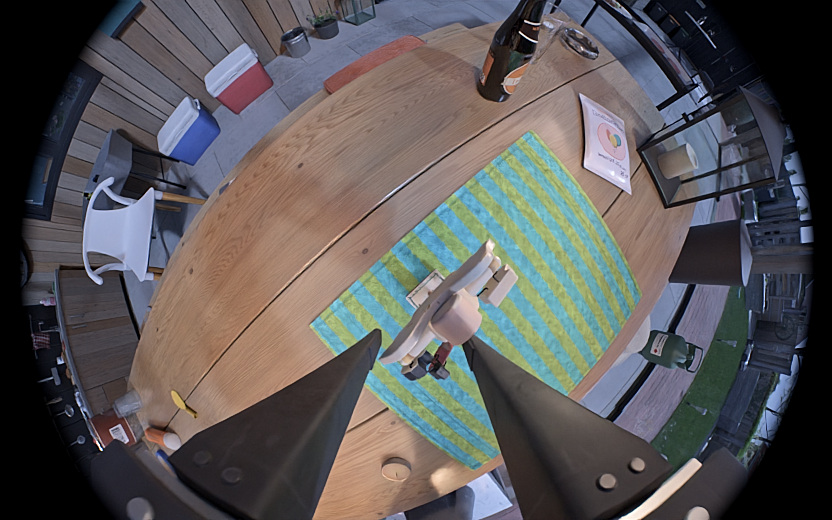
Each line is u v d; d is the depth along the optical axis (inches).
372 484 11.44
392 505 11.40
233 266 11.62
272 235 11.69
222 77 29.20
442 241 11.64
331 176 11.79
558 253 11.71
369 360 4.15
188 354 11.42
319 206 11.75
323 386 2.53
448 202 11.68
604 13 45.79
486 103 11.99
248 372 11.50
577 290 11.69
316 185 11.77
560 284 11.68
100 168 15.80
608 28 45.24
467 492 17.63
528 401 2.16
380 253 11.74
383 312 11.54
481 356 3.67
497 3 44.06
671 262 12.02
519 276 11.66
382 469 10.94
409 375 5.59
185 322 11.47
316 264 11.69
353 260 11.72
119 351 27.31
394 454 11.52
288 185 11.75
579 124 12.07
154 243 41.23
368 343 4.31
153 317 11.39
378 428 11.55
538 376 11.57
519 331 11.60
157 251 41.21
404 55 12.00
